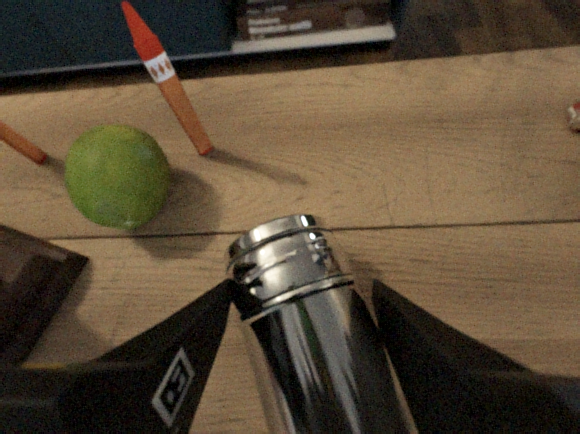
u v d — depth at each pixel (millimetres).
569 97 198
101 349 159
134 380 63
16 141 202
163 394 74
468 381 62
